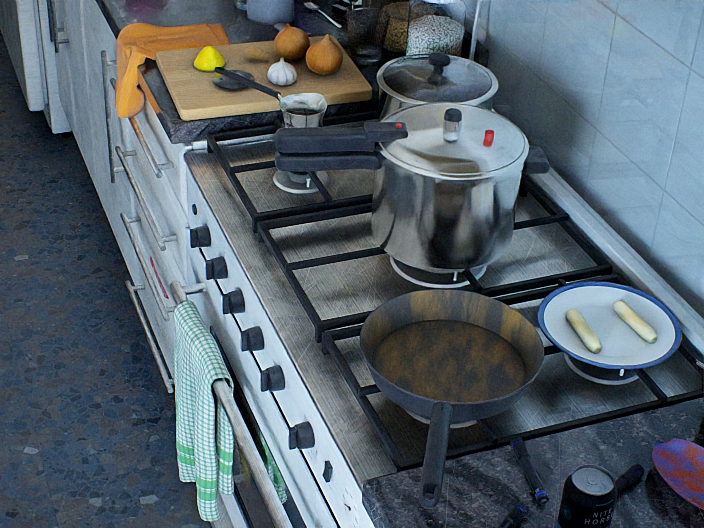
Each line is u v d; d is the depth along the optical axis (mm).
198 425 2041
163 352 2762
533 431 1563
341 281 1875
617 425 1555
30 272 3316
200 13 2566
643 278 1822
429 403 1527
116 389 2935
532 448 1513
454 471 1474
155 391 2936
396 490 1443
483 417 1557
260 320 1876
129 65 2359
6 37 4113
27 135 3936
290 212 1977
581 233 1989
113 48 2690
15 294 3231
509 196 1789
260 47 2385
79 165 3795
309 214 1966
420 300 1713
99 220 3543
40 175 3735
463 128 1800
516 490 1452
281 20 2523
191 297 2325
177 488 2674
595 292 1777
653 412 1579
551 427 1571
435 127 1800
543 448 1514
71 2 3173
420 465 1511
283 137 1765
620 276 1859
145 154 2545
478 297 1710
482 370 1636
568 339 1689
